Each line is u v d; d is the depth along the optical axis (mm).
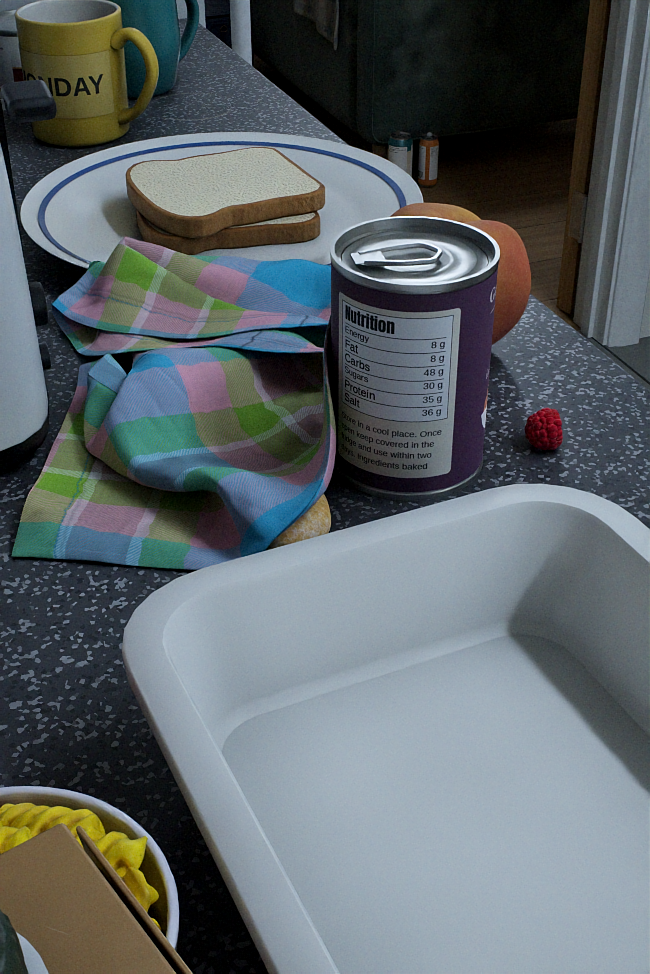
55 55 940
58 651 502
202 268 728
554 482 600
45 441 631
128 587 536
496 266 547
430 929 388
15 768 451
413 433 568
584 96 2503
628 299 2578
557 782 437
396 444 572
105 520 568
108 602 527
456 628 494
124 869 352
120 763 453
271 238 807
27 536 556
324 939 385
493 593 495
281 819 424
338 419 588
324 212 855
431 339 541
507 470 608
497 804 429
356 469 590
